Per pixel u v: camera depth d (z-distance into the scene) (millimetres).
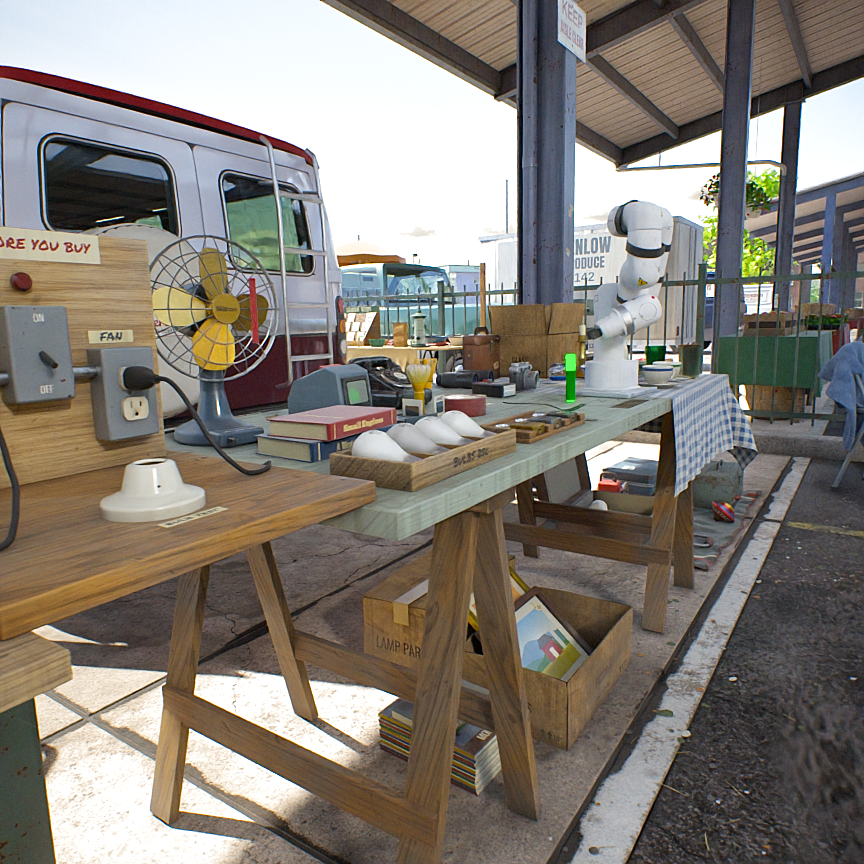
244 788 1380
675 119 12002
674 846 1202
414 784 979
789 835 1221
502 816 1285
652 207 1541
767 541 2802
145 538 571
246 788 1380
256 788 1379
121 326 865
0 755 985
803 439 4415
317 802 1335
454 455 873
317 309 3474
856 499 3393
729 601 2225
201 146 2867
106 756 1493
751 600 2226
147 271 890
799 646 1912
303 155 3411
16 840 1014
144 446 905
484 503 951
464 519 975
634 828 1248
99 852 1219
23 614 446
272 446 1031
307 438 997
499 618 1109
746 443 2235
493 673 1171
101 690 1766
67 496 721
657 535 2035
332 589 2401
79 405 826
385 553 2763
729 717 1583
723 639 1966
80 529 601
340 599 2313
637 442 5055
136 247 874
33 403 781
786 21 8625
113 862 1196
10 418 761
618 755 1457
